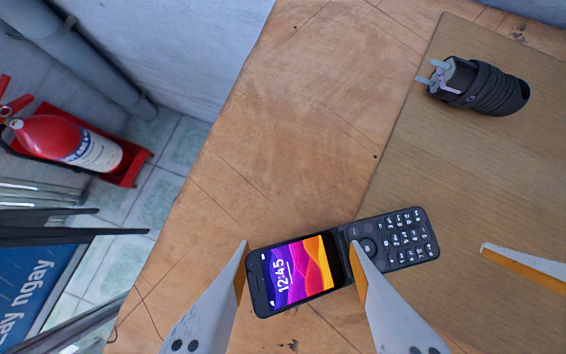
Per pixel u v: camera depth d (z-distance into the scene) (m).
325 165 0.191
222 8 0.392
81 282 0.880
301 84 0.210
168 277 0.164
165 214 0.959
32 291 0.578
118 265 0.901
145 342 0.153
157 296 0.161
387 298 0.108
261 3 0.354
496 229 0.179
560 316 0.165
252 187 0.183
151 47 0.604
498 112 0.185
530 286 0.169
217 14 0.409
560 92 0.215
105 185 0.979
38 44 0.583
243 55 0.493
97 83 0.754
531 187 0.189
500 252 0.121
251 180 0.185
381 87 0.213
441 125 0.201
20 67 0.623
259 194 0.182
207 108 0.888
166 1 0.425
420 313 0.161
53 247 0.593
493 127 0.203
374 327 0.110
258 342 0.156
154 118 1.058
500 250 0.121
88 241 0.685
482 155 0.195
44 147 0.612
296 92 0.208
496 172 0.192
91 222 0.938
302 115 0.202
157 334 0.155
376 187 0.184
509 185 0.189
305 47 0.221
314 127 0.200
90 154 0.732
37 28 0.546
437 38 0.226
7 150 0.567
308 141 0.196
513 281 0.170
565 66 0.224
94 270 0.893
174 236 0.171
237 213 0.178
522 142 0.200
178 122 1.070
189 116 1.079
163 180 0.995
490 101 0.180
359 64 0.219
